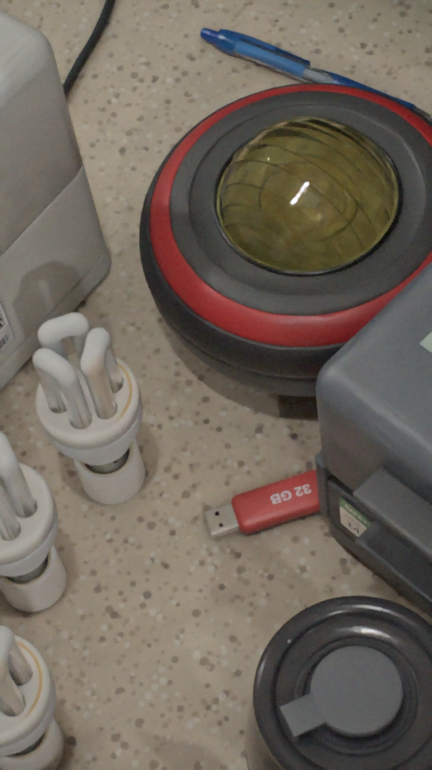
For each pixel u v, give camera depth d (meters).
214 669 0.684
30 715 0.603
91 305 0.784
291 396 0.747
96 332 0.639
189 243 0.704
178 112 0.840
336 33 0.857
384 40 0.851
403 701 0.596
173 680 0.683
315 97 0.738
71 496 0.732
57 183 0.708
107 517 0.725
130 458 0.711
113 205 0.814
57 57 0.868
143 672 0.686
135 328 0.775
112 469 0.711
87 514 0.727
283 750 0.584
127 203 0.814
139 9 0.880
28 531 0.642
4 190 0.677
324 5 0.868
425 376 0.590
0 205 0.680
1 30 0.653
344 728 0.583
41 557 0.655
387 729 0.592
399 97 0.831
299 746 0.588
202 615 0.697
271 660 0.602
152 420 0.748
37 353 0.637
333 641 0.609
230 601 0.699
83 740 0.674
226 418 0.745
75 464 0.712
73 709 0.681
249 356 0.689
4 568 0.648
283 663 0.605
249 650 0.686
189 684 0.681
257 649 0.686
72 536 0.722
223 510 0.713
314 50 0.852
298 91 0.742
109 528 0.722
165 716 0.675
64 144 0.697
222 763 0.663
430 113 0.823
